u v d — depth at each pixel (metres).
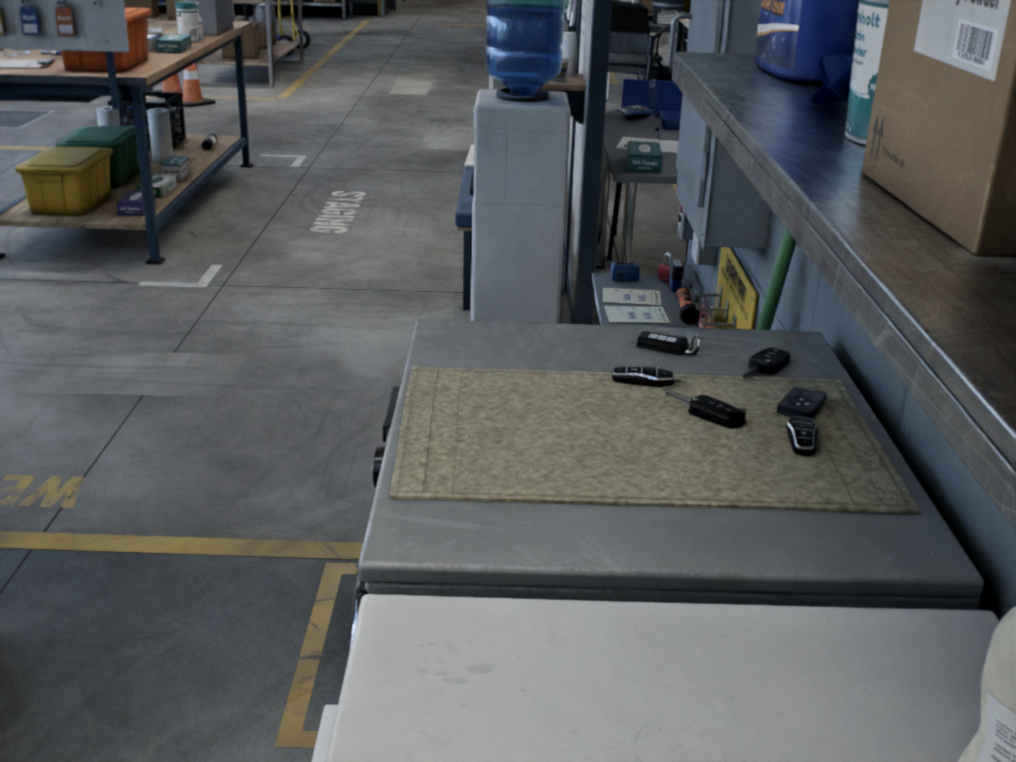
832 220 0.693
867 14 0.869
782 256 1.692
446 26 13.353
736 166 1.889
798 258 1.733
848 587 0.977
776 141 0.905
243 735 2.296
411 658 0.855
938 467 1.148
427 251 5.301
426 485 1.091
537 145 3.703
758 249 2.014
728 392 1.312
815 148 0.886
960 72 0.649
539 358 1.398
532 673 0.843
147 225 4.948
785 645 0.883
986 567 1.025
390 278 4.930
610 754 0.766
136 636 2.581
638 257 5.316
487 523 1.037
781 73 1.196
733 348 1.448
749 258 2.087
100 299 4.585
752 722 0.800
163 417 3.617
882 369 1.330
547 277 3.904
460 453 1.154
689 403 1.252
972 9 0.633
